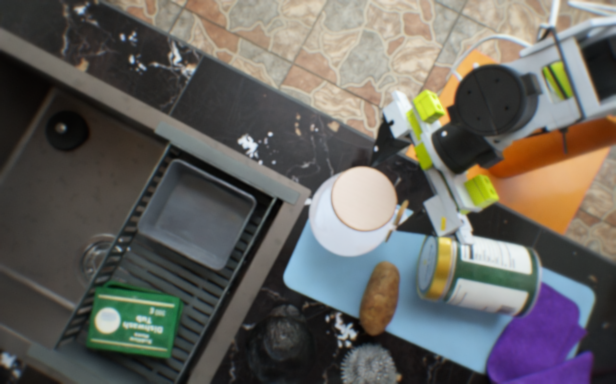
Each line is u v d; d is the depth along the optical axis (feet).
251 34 5.314
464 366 2.476
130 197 3.258
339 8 5.348
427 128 1.836
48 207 3.249
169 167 2.758
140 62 2.657
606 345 2.488
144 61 2.658
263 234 3.224
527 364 2.406
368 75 5.262
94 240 3.228
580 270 2.532
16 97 3.051
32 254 3.214
